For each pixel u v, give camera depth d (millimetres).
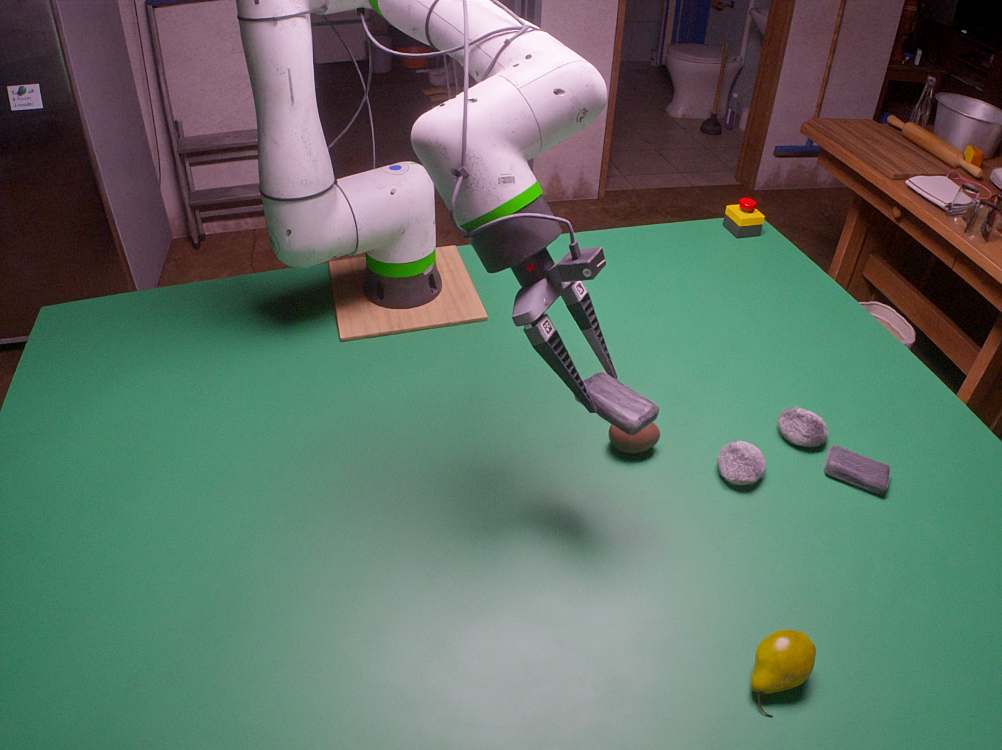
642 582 851
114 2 2147
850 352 1232
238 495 945
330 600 821
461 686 740
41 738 648
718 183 3482
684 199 3311
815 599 826
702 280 1411
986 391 1751
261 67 921
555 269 772
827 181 3500
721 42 4403
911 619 795
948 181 1669
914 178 1659
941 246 1620
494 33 767
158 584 824
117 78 2185
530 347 1222
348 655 765
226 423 1056
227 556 864
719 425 1076
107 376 1135
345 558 871
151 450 1004
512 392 1128
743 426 1075
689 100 4199
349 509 933
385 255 1225
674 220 3131
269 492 951
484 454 1020
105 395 1097
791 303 1355
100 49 2011
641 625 803
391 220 1159
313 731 691
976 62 4809
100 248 2105
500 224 735
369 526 912
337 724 699
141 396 1098
